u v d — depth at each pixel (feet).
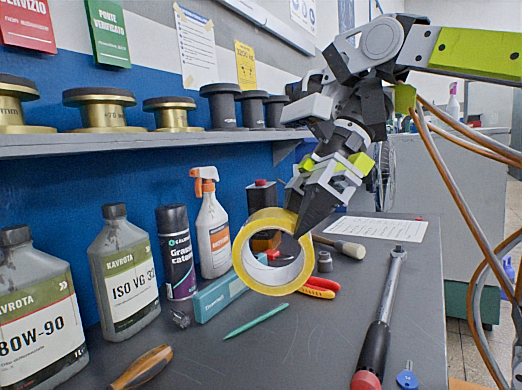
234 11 3.133
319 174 1.031
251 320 1.689
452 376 4.576
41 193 1.607
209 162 2.805
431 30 0.991
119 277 1.563
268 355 1.398
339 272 2.196
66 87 1.712
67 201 1.722
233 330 1.569
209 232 2.205
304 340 1.481
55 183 1.666
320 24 5.471
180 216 1.926
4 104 1.168
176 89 2.440
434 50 0.983
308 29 4.941
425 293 1.813
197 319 1.704
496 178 4.947
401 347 1.376
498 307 5.282
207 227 2.195
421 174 5.503
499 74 0.889
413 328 1.501
